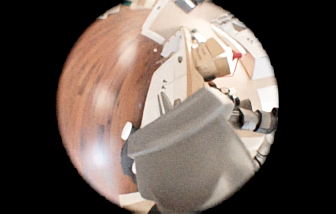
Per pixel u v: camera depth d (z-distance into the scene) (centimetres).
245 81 37.8
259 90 24.3
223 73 30.9
